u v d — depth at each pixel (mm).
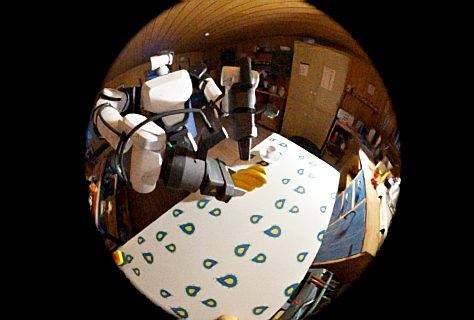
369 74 669
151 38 723
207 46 2549
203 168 210
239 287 277
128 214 897
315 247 371
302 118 1891
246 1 448
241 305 215
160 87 342
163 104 396
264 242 420
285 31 1169
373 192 422
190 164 191
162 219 450
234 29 1342
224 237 434
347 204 720
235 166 736
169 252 342
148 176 151
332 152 1991
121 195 1050
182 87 423
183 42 1588
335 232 660
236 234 446
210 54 3070
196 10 506
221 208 534
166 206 1238
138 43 615
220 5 502
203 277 294
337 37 596
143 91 303
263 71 2005
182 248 371
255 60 2158
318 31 729
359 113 1222
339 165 1603
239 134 277
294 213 512
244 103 280
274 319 318
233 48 2385
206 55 3214
